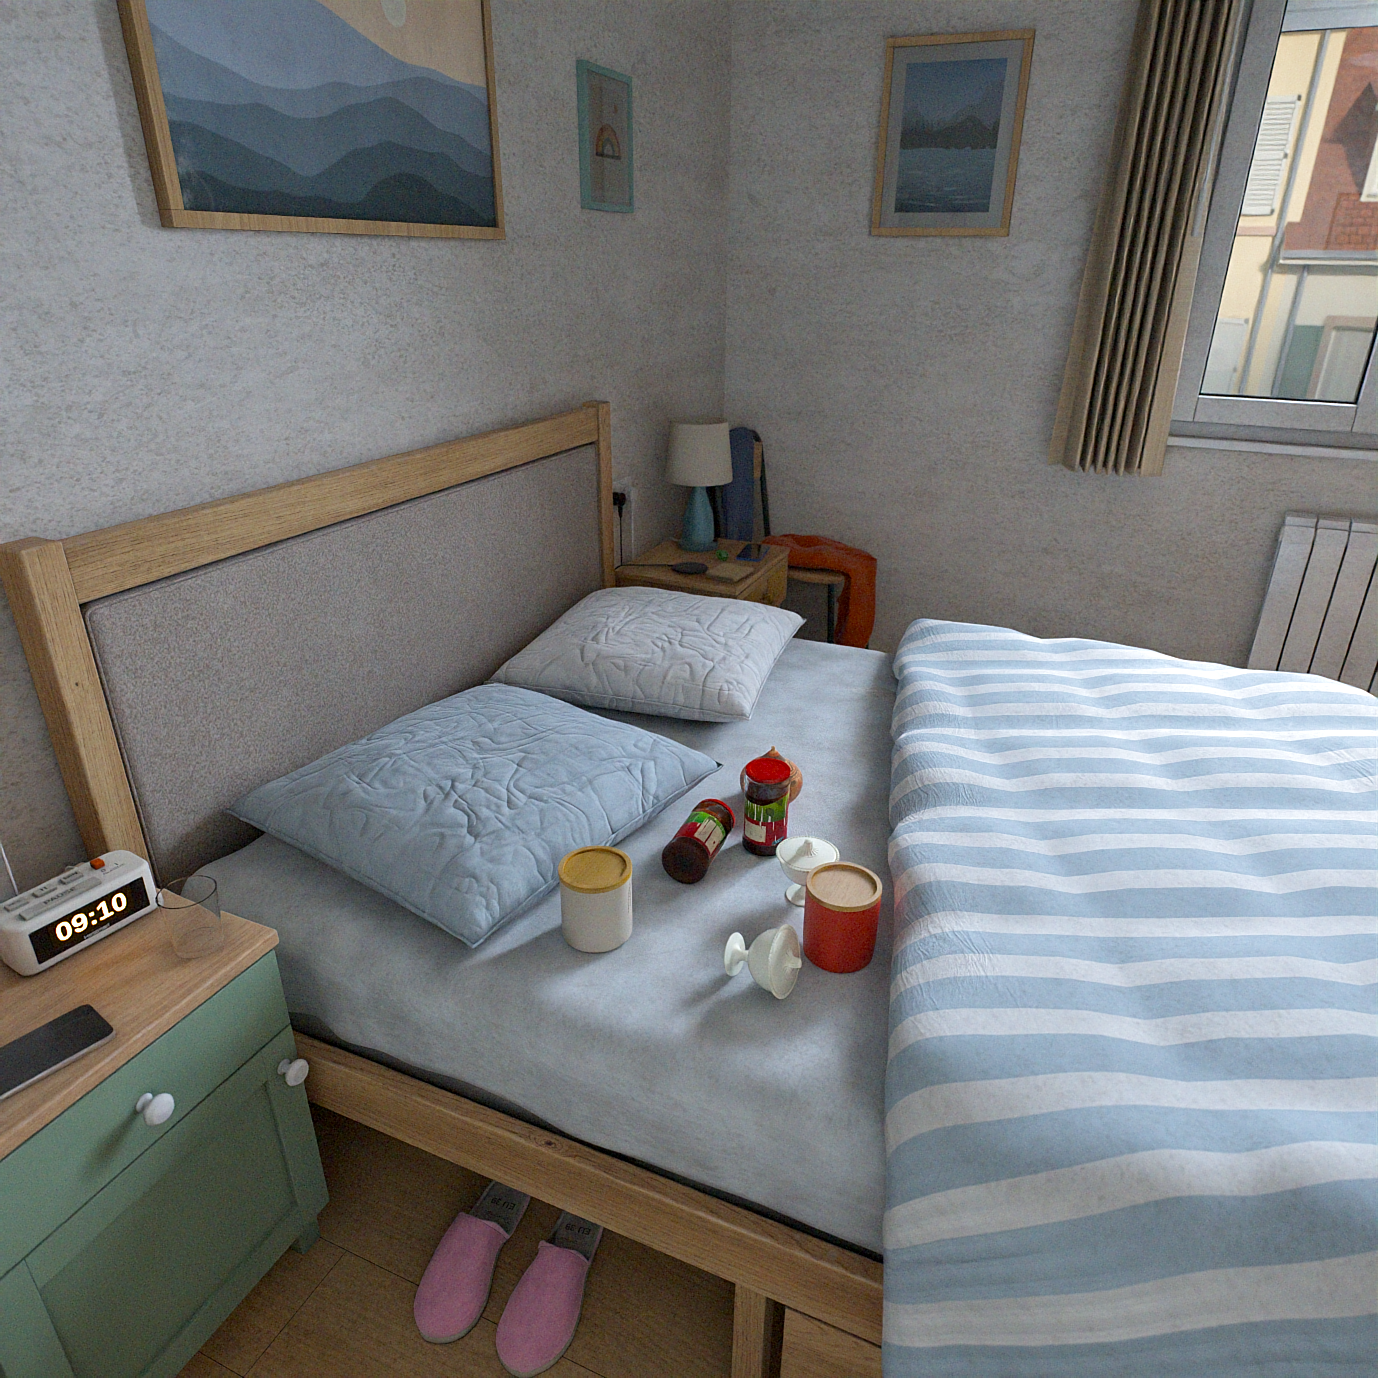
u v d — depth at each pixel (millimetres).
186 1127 1110
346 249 1622
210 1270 1197
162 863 1422
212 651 1434
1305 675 1925
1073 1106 944
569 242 2236
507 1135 1204
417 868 1286
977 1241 890
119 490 1324
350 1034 1321
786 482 3295
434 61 1707
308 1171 1327
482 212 1901
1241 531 2795
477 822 1338
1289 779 1540
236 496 1457
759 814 1467
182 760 1420
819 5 2714
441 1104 1245
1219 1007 1064
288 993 1358
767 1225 1095
